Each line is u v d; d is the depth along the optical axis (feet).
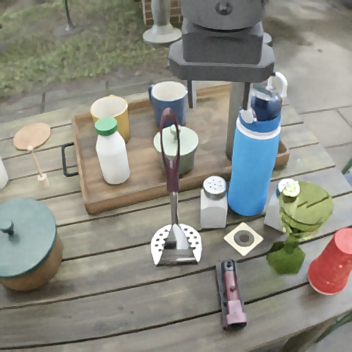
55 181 2.490
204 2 0.992
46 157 2.666
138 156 2.599
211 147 2.641
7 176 2.491
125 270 2.003
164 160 1.599
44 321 1.775
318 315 1.755
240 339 1.700
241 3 0.979
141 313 1.821
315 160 2.557
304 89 7.520
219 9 0.995
